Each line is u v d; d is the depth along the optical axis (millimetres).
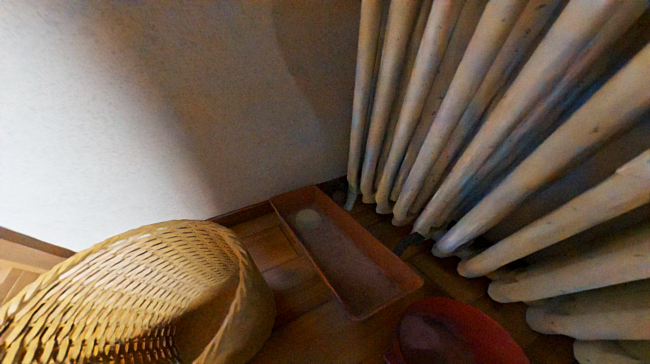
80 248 468
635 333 195
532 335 368
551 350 349
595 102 150
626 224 276
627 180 155
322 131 534
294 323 405
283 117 454
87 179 370
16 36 231
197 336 389
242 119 416
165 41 286
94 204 409
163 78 314
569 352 346
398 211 427
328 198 555
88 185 378
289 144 517
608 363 240
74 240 447
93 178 373
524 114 192
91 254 273
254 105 406
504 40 181
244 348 257
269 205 642
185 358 362
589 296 291
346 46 402
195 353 367
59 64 259
